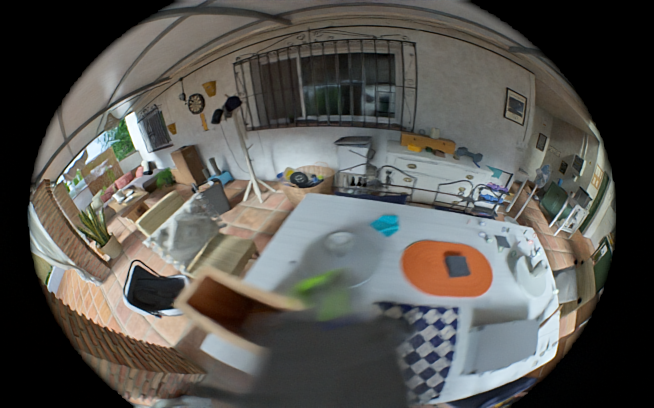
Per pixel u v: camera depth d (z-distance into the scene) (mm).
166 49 450
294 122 1998
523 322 240
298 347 56
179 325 953
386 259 665
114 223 2259
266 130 2137
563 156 1015
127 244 1740
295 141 2170
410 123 1461
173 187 3169
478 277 511
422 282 549
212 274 300
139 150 3322
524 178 1375
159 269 1431
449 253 633
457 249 643
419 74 1092
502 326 277
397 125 1519
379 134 1792
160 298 1019
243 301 449
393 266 635
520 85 519
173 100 1904
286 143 2227
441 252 644
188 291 263
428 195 1554
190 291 263
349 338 63
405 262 629
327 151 2163
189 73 1438
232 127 2206
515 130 1008
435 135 1314
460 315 418
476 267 551
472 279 512
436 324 413
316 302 120
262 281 614
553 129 1036
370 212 903
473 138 1381
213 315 331
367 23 714
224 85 1653
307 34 964
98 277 1008
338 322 76
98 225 1162
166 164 3386
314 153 2238
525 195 2197
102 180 2326
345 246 550
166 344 752
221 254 1084
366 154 1625
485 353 225
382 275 608
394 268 627
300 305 173
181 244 895
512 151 1212
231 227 1966
